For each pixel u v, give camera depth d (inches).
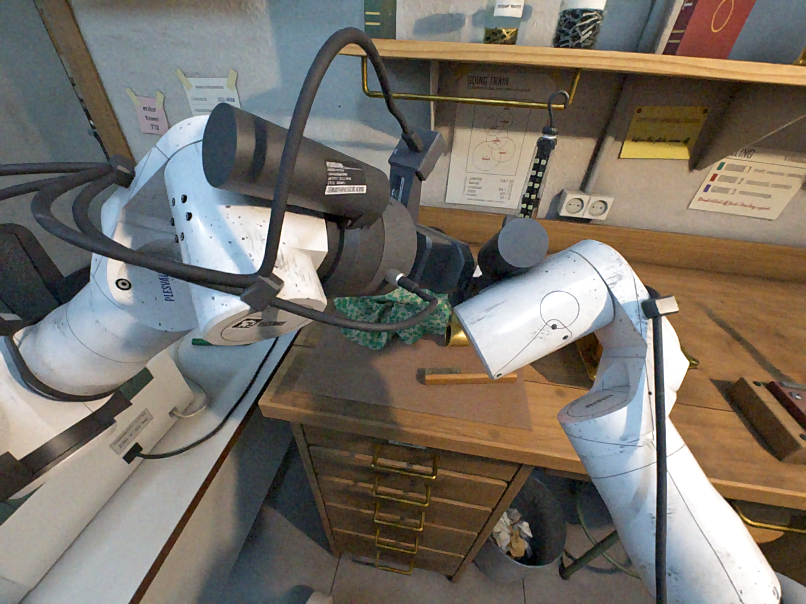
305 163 5.71
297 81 29.52
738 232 30.89
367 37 5.38
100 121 34.57
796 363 22.27
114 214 7.23
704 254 31.77
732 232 30.99
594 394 9.69
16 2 54.85
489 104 20.38
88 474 17.54
